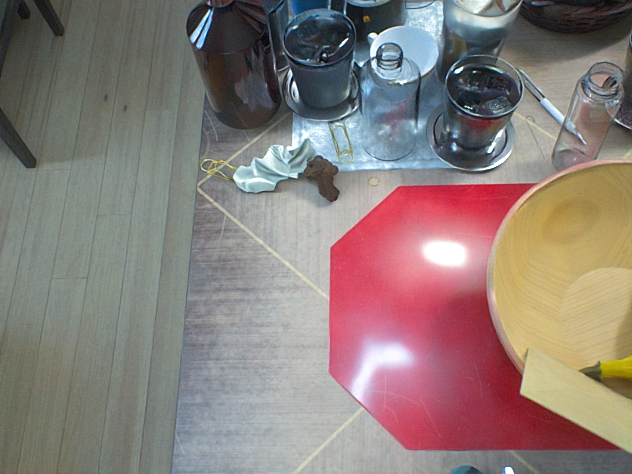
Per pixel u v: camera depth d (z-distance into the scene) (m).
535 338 0.799
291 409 0.819
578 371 0.779
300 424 0.811
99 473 1.546
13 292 1.742
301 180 0.948
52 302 1.725
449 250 0.890
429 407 0.809
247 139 0.981
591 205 0.846
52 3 2.143
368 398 0.817
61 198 1.849
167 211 1.815
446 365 0.828
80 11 2.123
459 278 0.873
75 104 1.976
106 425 1.590
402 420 0.804
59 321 1.703
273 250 0.907
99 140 1.920
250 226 0.923
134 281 1.736
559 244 0.847
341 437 0.803
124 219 1.811
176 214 1.809
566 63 1.005
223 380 0.838
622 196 0.841
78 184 1.864
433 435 0.795
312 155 0.945
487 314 0.852
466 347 0.836
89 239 1.792
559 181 0.821
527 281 0.826
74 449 1.571
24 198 1.855
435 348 0.838
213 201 0.942
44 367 1.656
